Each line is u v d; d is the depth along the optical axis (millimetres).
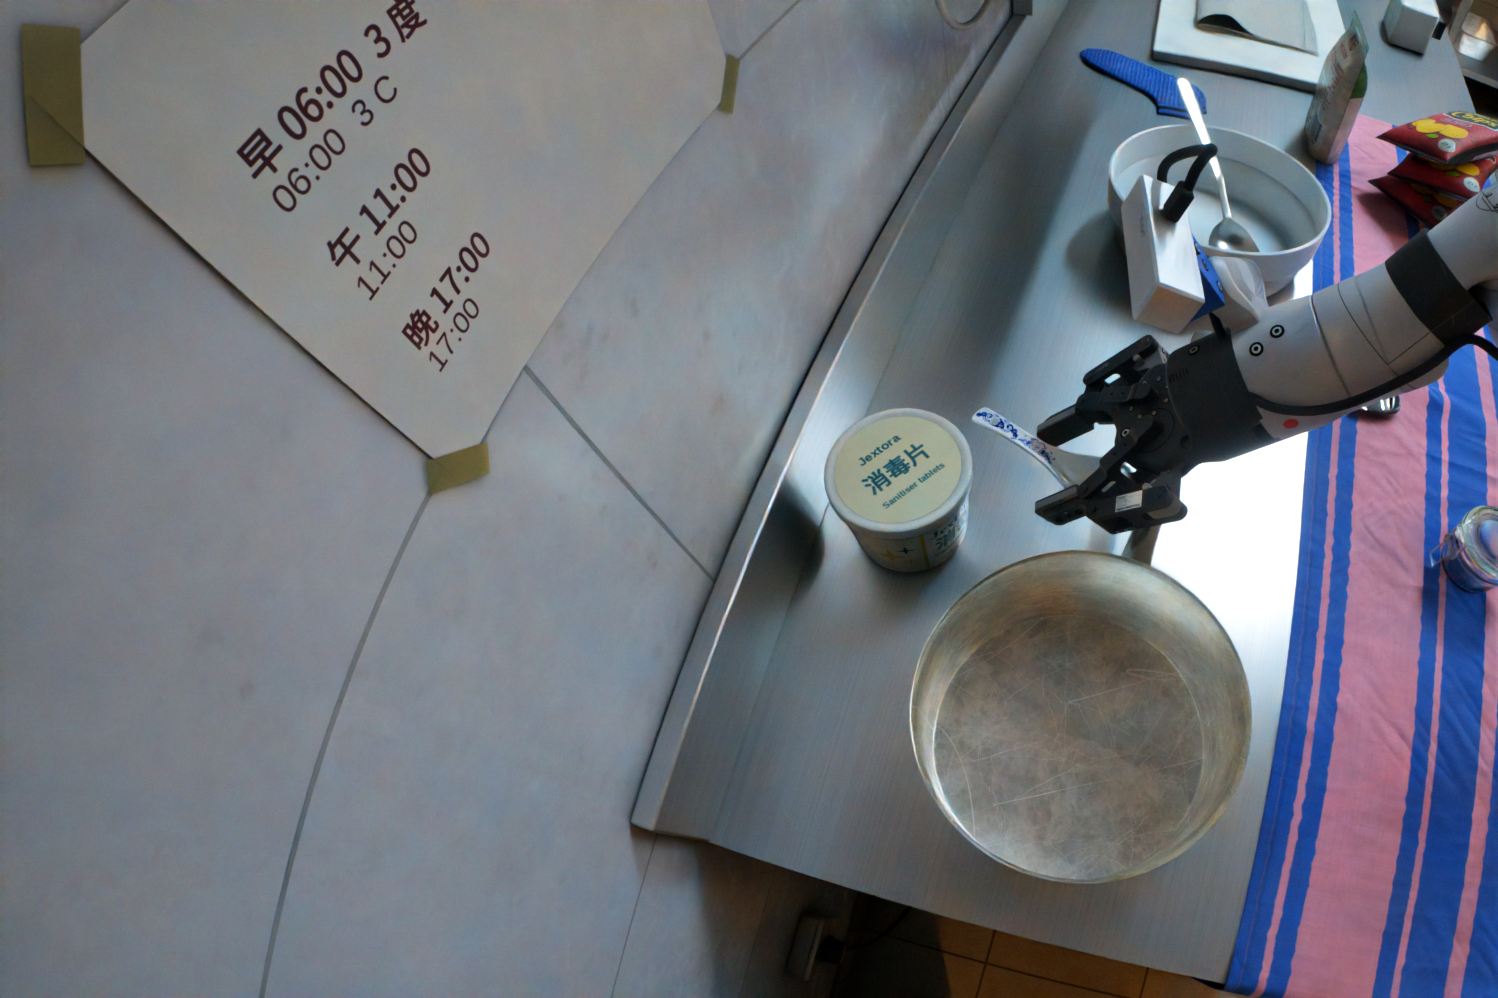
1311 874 514
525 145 208
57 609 101
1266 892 513
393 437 207
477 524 264
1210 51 790
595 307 291
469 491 254
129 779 129
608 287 294
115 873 125
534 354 264
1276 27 809
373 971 241
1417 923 498
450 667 268
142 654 129
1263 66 778
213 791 160
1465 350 644
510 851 332
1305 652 561
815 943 906
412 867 262
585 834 402
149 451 118
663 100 268
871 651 577
